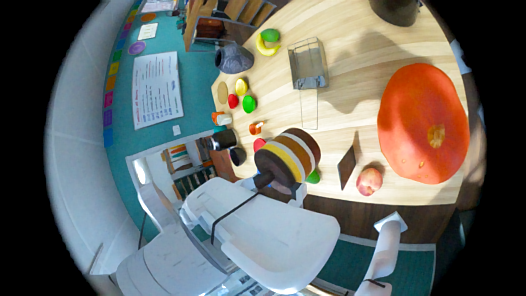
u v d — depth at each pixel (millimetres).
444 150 55
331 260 1035
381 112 173
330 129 414
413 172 120
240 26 1564
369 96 275
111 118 918
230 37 1856
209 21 1577
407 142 120
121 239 580
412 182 210
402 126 126
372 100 272
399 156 140
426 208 443
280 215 103
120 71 930
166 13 1079
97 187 527
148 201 66
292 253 65
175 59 1649
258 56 536
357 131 341
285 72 468
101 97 726
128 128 1223
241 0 795
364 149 337
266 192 2528
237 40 1751
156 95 1516
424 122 85
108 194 729
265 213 109
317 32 298
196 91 2005
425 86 64
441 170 62
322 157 472
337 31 249
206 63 2090
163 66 1518
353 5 148
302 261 54
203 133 2095
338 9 194
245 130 821
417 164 109
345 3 161
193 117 1989
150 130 1496
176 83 1734
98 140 715
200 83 2045
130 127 1248
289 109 521
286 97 511
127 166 1201
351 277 677
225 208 129
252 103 677
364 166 349
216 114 919
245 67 548
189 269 54
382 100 167
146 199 66
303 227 84
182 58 1749
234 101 805
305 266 51
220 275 66
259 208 117
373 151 313
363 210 1094
